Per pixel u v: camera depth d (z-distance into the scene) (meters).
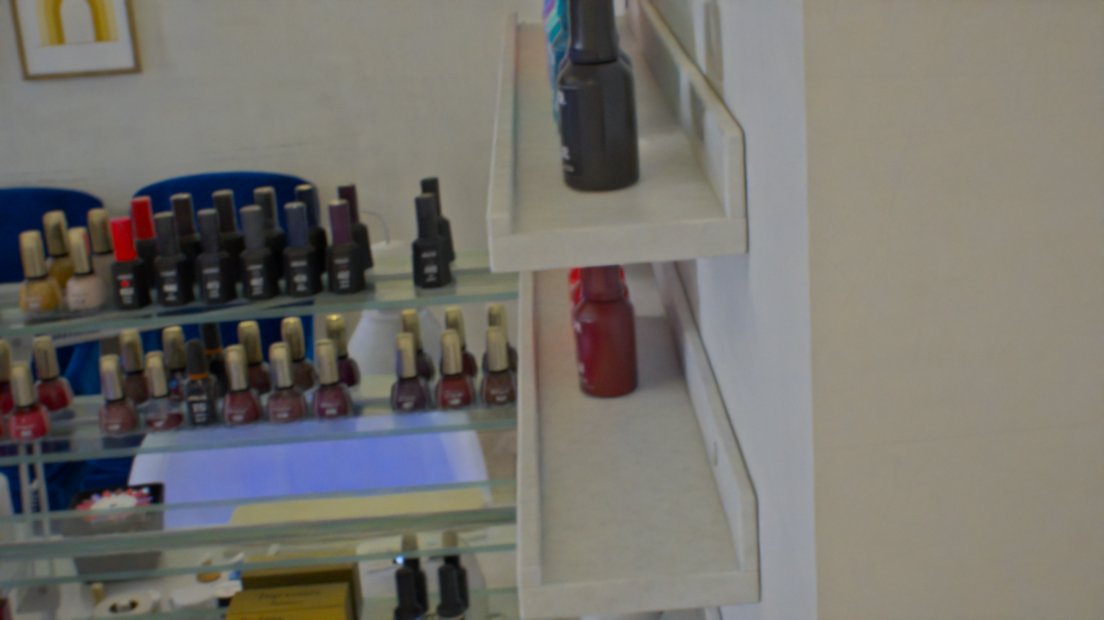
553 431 0.720
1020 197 0.411
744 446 0.598
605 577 0.578
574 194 0.585
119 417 1.388
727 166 0.530
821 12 0.396
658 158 0.635
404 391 1.387
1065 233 0.414
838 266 0.415
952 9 0.396
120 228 1.344
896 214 0.411
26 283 1.373
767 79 0.466
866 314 0.420
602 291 0.743
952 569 0.442
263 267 1.351
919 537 0.439
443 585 1.450
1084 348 0.423
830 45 0.398
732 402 0.630
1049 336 0.422
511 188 0.570
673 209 0.552
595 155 0.580
